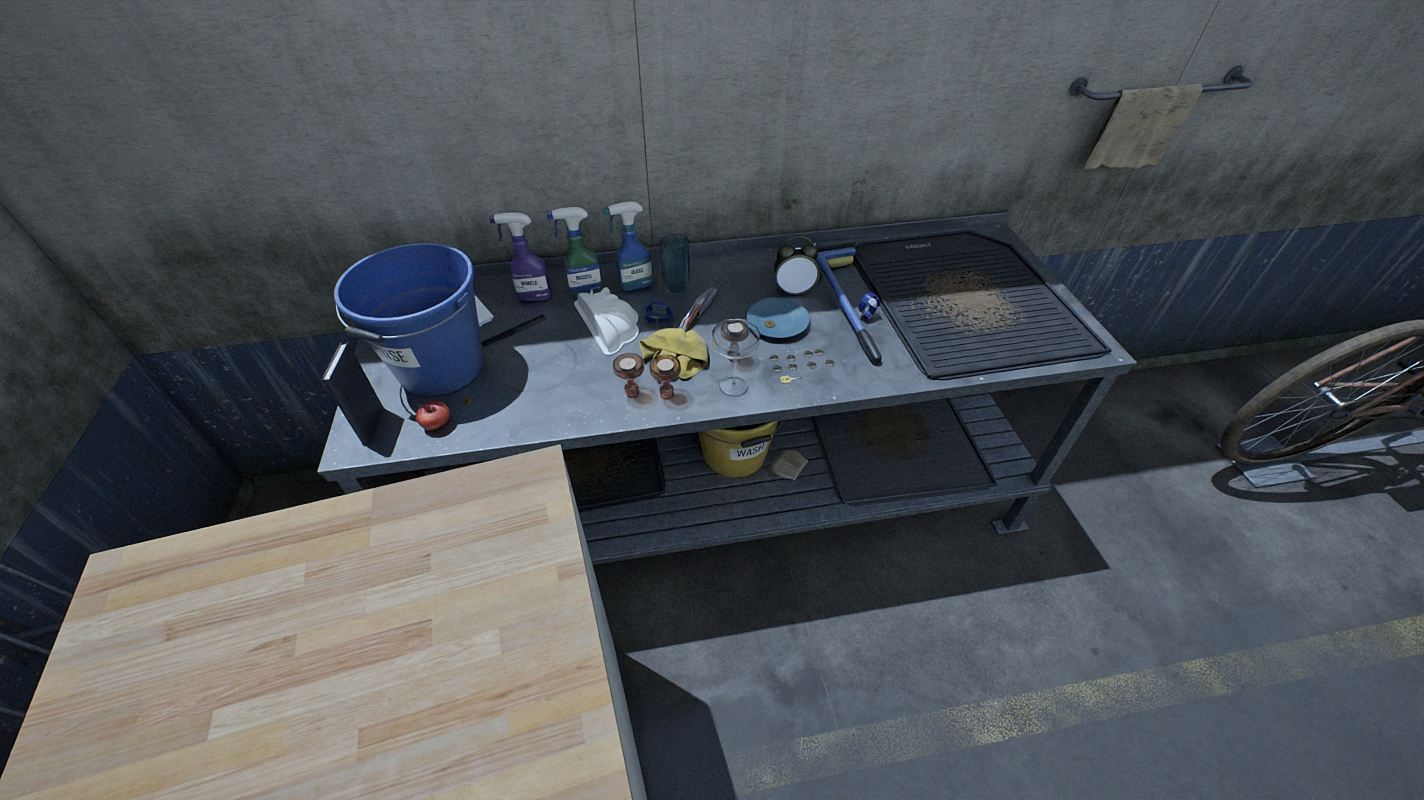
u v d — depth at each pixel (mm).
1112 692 1767
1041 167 1902
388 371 1543
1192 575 2013
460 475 1137
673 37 1473
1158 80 1766
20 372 1470
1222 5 1646
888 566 2037
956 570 2027
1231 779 1620
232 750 830
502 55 1438
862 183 1835
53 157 1427
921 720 1718
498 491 1113
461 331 1395
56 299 1589
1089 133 1848
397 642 928
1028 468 1985
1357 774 1627
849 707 1742
